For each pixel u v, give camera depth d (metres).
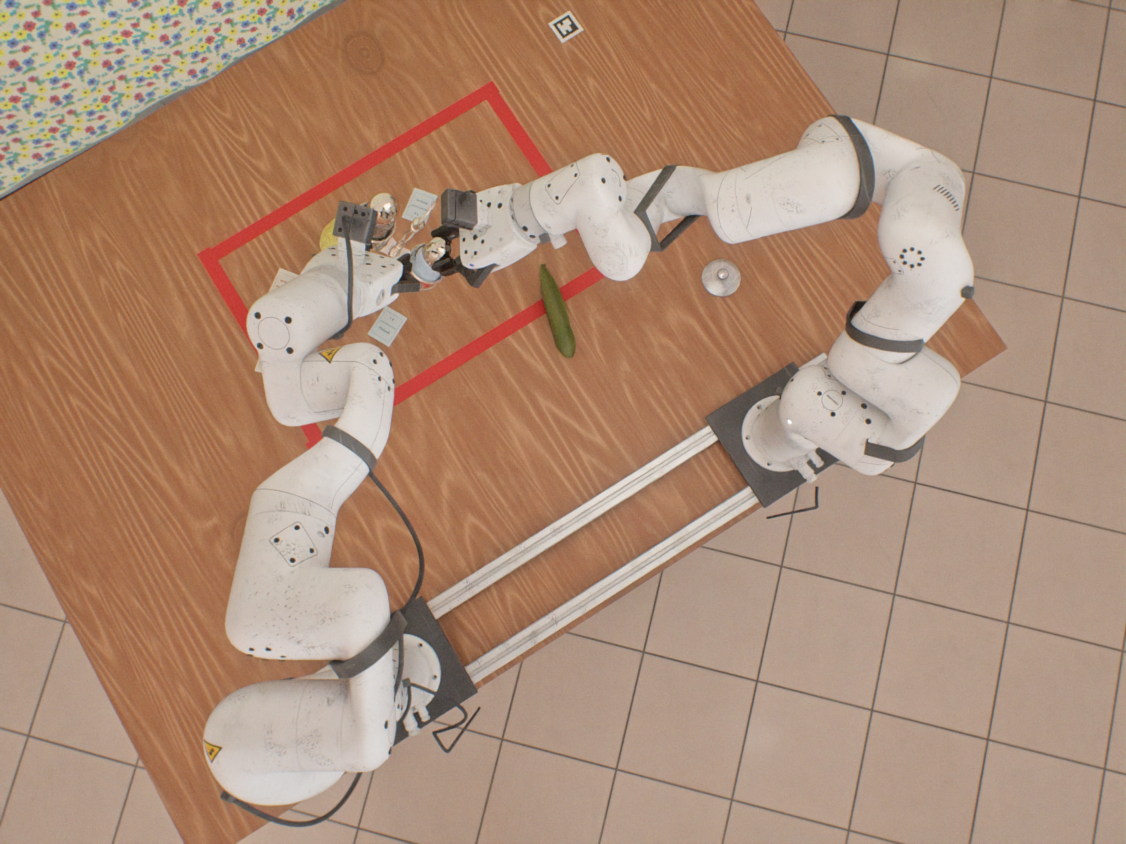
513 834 2.176
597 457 1.461
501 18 1.591
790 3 2.518
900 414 1.055
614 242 1.046
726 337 1.490
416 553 1.442
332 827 2.186
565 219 1.058
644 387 1.479
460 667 1.377
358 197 1.542
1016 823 2.158
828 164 0.907
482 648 1.416
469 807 2.188
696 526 1.410
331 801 2.196
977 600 2.245
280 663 1.418
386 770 2.206
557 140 1.552
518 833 2.177
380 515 1.453
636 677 2.231
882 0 2.515
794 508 2.291
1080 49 2.480
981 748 2.188
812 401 1.118
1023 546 2.264
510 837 2.175
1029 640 2.227
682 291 1.504
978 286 2.376
